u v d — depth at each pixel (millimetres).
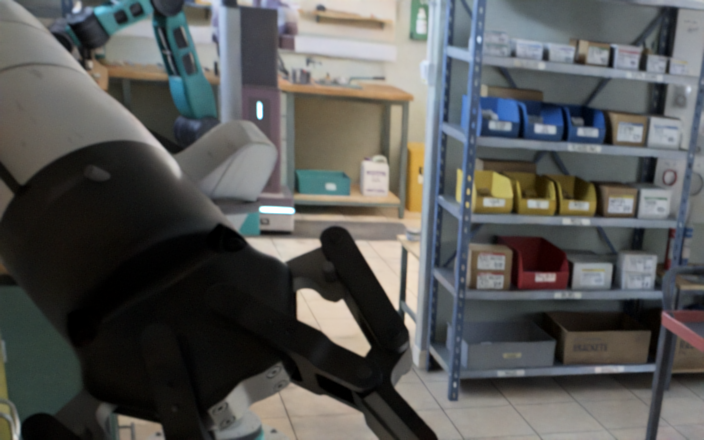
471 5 3844
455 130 3784
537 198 4020
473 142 3659
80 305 343
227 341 356
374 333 363
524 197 3955
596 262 4145
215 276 366
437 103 3940
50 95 361
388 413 353
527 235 4328
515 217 3850
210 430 366
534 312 4494
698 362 4551
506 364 4124
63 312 345
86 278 338
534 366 4187
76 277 338
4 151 349
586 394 4317
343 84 6788
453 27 3826
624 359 4352
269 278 368
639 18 4140
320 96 6603
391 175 7583
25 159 348
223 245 375
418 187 7366
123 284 349
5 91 359
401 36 7208
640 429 4021
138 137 371
